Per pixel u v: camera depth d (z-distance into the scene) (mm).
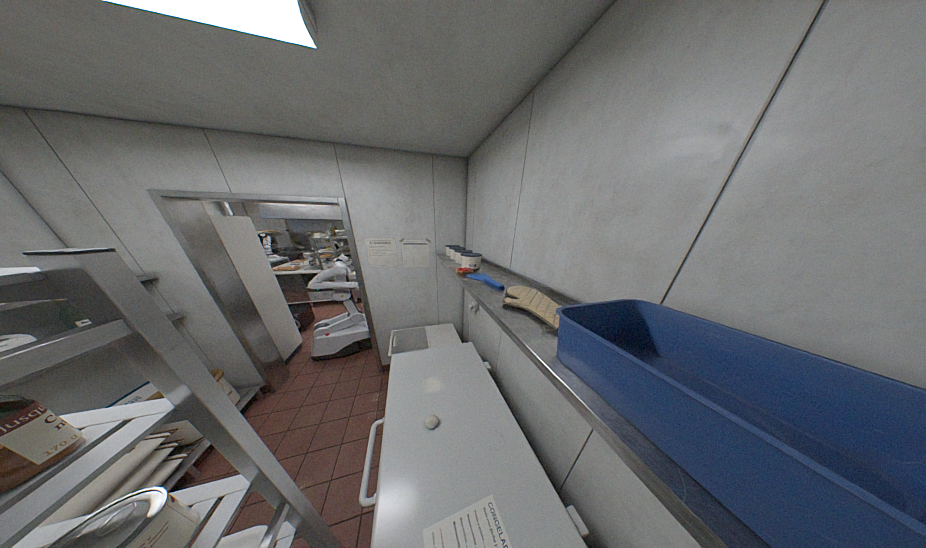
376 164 1212
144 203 1012
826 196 218
